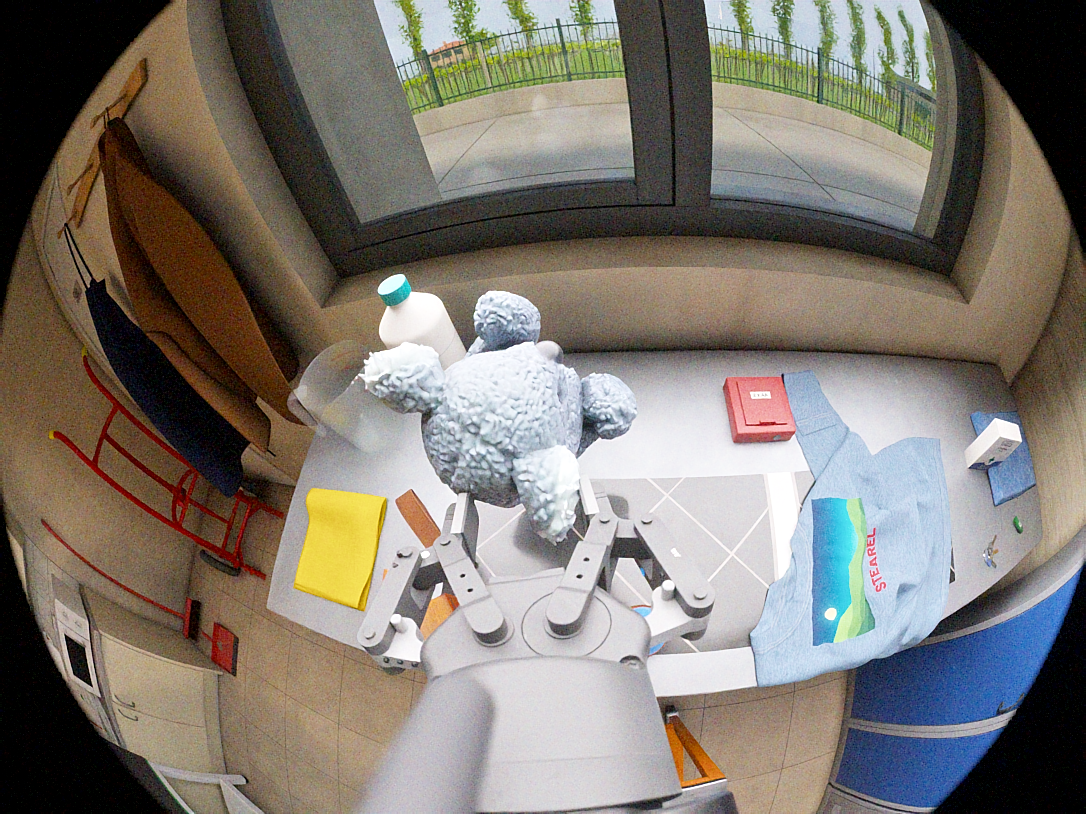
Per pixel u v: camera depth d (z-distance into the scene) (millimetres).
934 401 406
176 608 1127
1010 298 243
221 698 890
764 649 302
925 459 361
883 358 477
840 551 326
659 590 131
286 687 989
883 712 436
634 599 376
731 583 362
